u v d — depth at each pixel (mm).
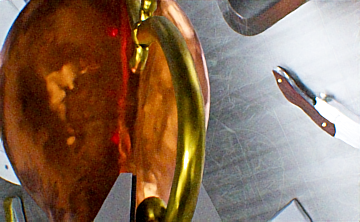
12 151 354
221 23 659
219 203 719
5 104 355
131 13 324
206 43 675
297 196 660
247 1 551
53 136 319
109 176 291
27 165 340
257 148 673
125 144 306
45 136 324
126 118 315
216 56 672
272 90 645
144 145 311
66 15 345
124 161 299
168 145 325
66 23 342
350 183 623
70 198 292
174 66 221
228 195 709
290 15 614
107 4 348
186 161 198
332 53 600
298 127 640
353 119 593
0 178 930
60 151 313
